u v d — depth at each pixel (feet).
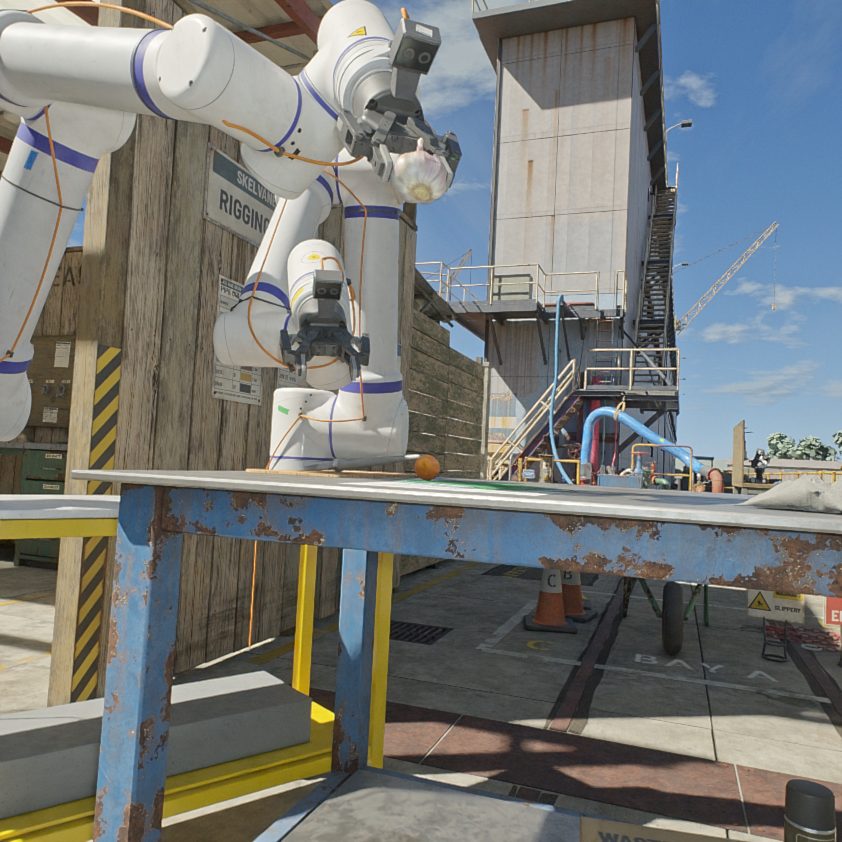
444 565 20.236
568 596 13.886
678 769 7.020
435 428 18.884
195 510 2.839
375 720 5.550
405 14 2.456
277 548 10.890
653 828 3.574
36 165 3.989
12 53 3.271
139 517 2.891
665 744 7.673
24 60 3.223
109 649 2.897
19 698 8.121
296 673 6.487
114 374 7.648
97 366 7.423
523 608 14.612
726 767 7.134
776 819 6.111
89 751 4.442
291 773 5.083
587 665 10.562
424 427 18.057
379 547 2.556
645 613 14.770
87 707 5.061
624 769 6.948
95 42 2.915
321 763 5.242
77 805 4.342
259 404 10.288
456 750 7.190
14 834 4.028
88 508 4.283
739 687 9.895
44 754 4.283
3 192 4.052
